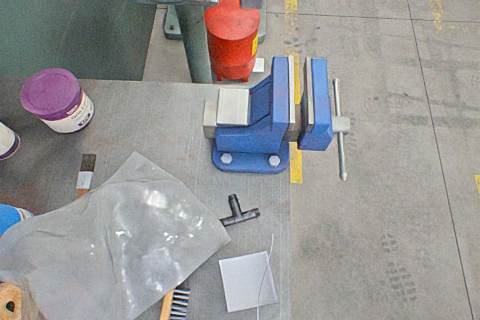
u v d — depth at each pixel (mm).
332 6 1940
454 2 1958
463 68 1770
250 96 567
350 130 1619
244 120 539
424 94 1704
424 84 1731
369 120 1642
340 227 1435
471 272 1365
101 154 632
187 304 531
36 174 616
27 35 812
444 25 1888
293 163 1550
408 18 1907
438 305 1316
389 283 1347
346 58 1791
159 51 1802
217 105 552
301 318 1295
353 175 1528
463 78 1745
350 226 1437
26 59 813
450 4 1952
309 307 1311
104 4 1231
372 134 1612
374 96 1697
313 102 483
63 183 609
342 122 578
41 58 871
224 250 564
